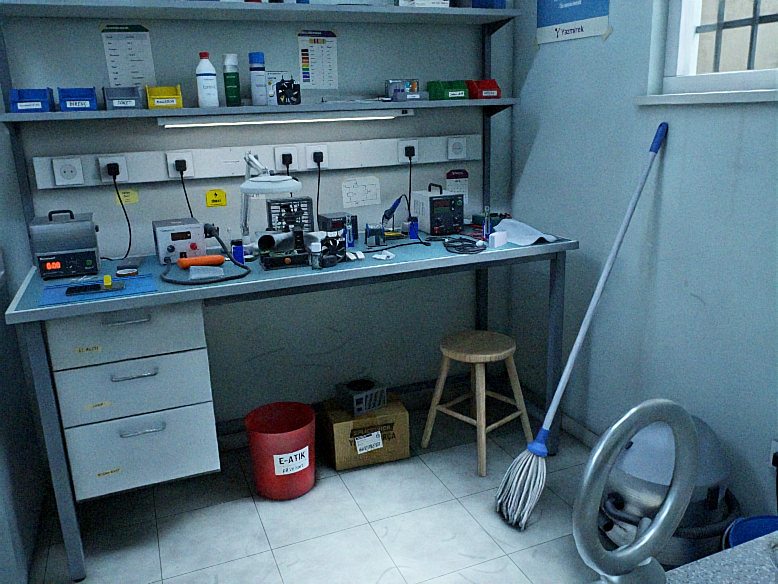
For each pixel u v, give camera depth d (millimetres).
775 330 1783
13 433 1996
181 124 2104
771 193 1741
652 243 2164
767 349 1813
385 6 2241
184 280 1940
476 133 2748
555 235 2423
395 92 2476
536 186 2732
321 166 2486
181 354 1926
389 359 2884
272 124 2420
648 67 2081
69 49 2153
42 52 2126
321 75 2484
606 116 2288
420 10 2290
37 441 2400
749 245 1824
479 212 2841
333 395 2819
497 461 2526
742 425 1924
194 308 1909
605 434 221
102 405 1873
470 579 1900
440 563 1971
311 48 2447
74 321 1793
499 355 2403
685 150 1988
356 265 2053
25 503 2027
